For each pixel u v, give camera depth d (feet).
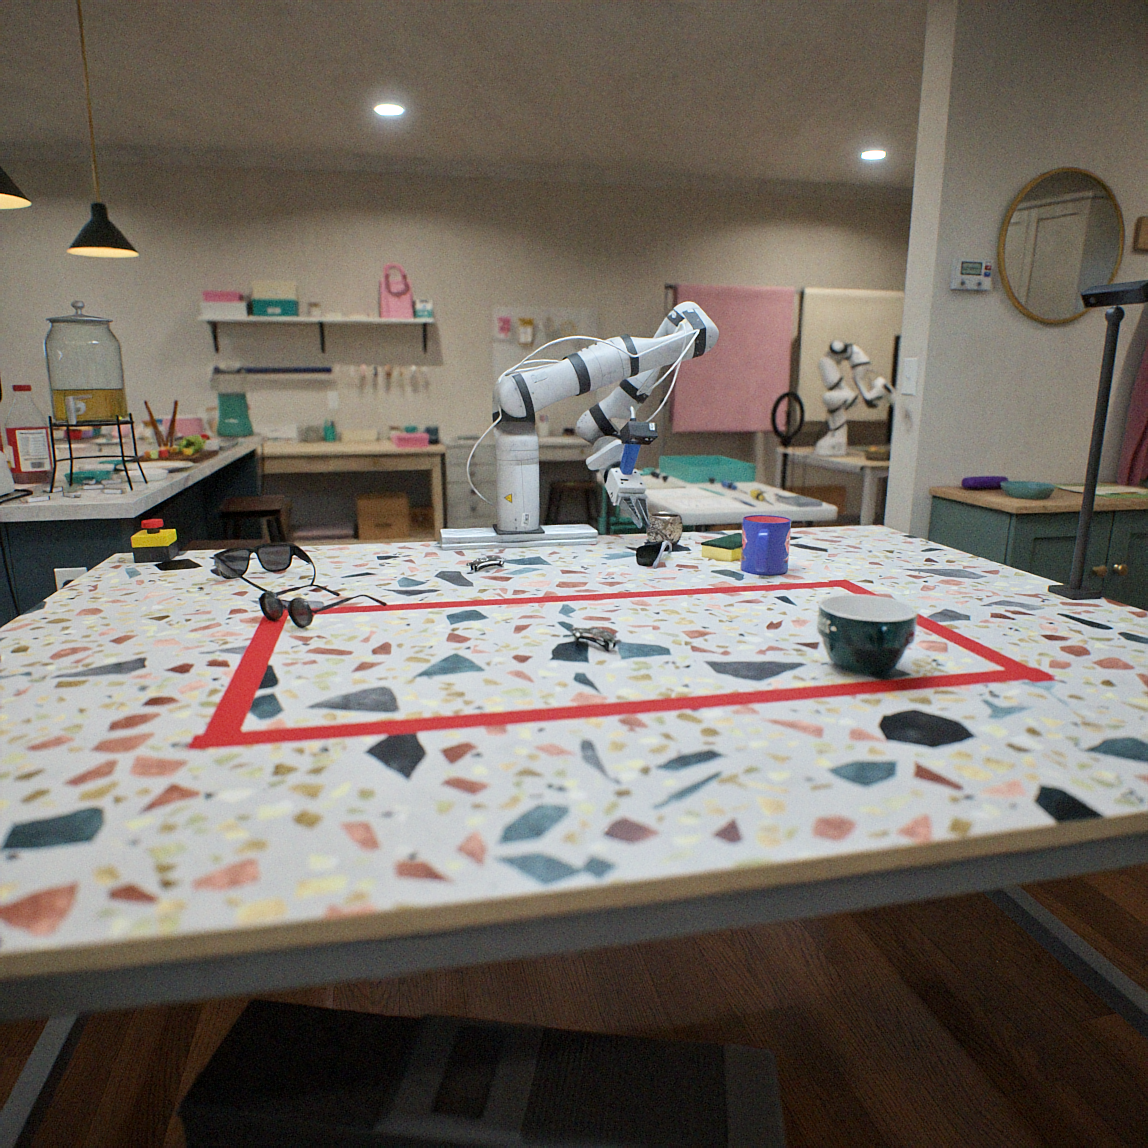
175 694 3.114
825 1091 4.551
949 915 6.065
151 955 1.776
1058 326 8.408
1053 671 3.388
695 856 2.083
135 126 15.069
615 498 5.760
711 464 13.053
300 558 5.009
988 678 3.308
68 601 4.375
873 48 11.419
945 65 7.601
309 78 12.717
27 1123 3.514
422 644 3.710
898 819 2.255
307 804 2.325
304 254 17.768
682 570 5.126
